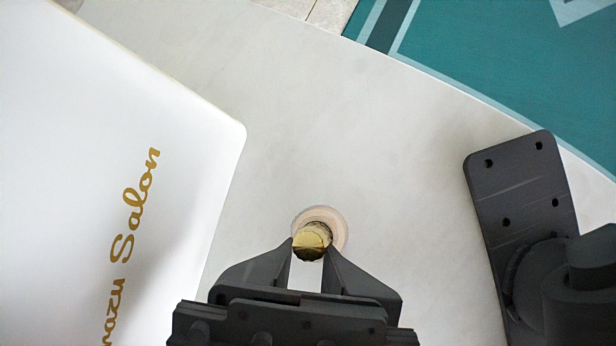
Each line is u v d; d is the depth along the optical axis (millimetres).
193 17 269
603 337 92
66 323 115
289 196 250
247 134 257
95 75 99
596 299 96
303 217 219
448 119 239
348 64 250
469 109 237
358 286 136
